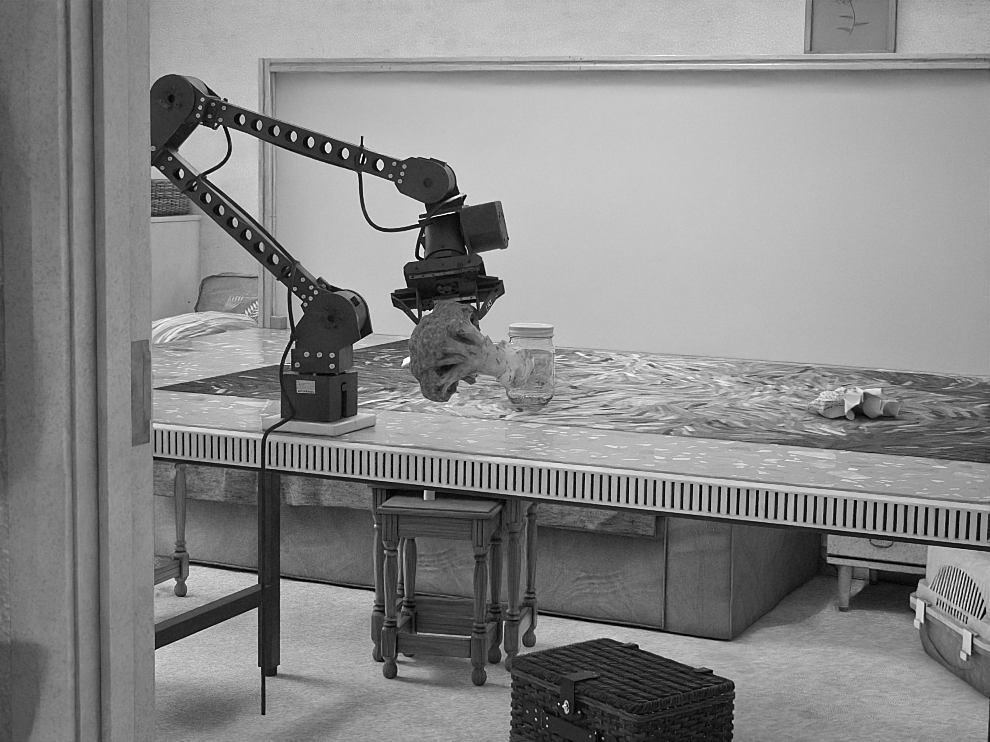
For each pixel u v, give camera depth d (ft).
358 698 12.886
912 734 12.293
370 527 15.929
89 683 4.851
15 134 4.642
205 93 8.464
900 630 14.974
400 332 12.741
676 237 11.767
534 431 8.534
